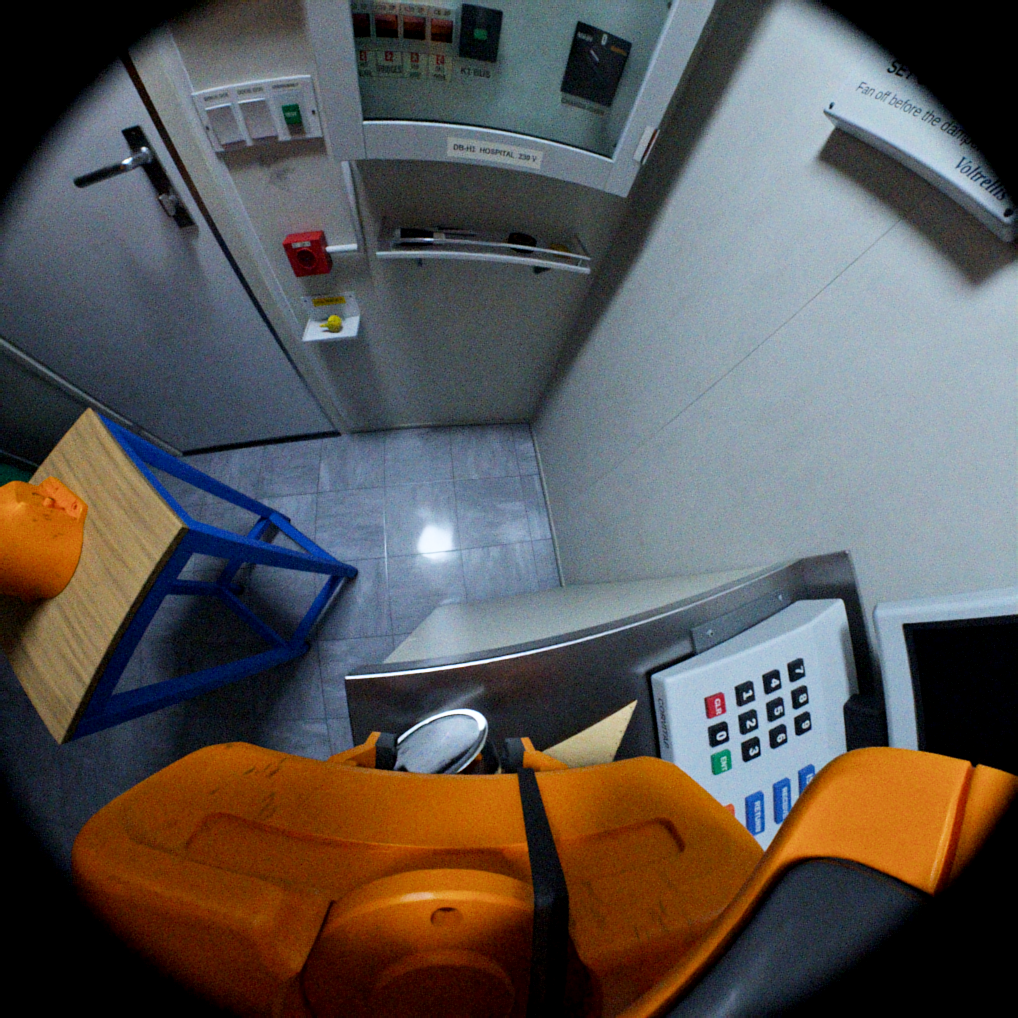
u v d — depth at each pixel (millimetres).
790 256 220
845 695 155
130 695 243
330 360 772
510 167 304
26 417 429
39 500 174
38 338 291
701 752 152
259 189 309
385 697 158
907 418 151
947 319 101
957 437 113
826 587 228
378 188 378
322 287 545
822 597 232
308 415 992
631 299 535
